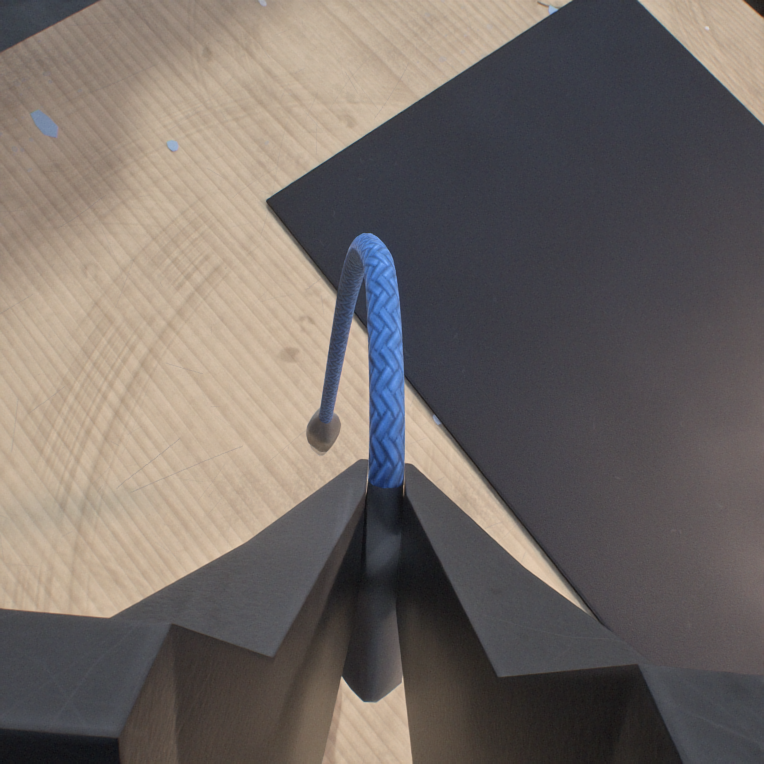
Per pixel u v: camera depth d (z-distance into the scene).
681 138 0.449
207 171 0.374
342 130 0.402
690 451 0.363
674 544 0.342
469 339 0.363
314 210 0.375
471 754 0.055
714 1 0.514
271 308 0.351
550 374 0.364
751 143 0.460
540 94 0.440
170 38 0.403
